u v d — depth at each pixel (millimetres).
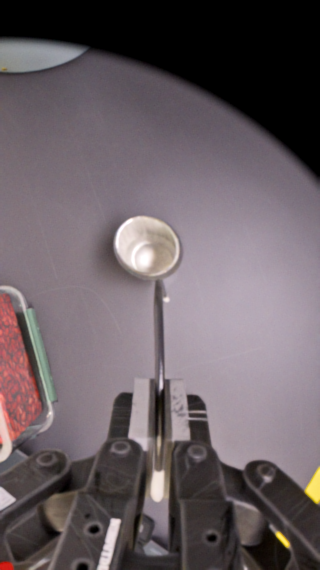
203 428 104
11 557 99
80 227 392
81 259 409
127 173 337
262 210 285
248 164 263
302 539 62
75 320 444
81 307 434
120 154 327
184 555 64
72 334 453
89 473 101
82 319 440
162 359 117
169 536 97
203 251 344
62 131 338
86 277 416
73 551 71
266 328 346
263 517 79
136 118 293
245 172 271
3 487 97
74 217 389
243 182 279
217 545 63
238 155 263
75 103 309
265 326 346
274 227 288
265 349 356
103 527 74
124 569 72
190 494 81
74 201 379
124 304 412
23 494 93
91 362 457
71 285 428
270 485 75
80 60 267
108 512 76
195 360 401
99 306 425
